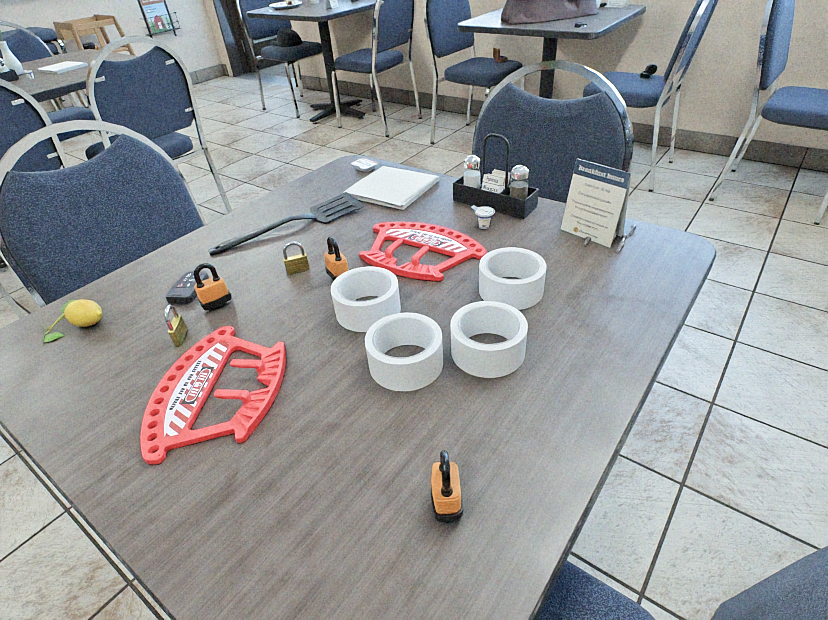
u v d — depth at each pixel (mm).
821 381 1567
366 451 573
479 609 437
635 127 3118
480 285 775
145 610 1165
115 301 839
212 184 3065
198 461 577
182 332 748
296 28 4343
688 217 2399
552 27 2399
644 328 705
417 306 777
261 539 499
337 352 706
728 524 1236
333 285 750
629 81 2583
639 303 748
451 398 627
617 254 854
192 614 449
